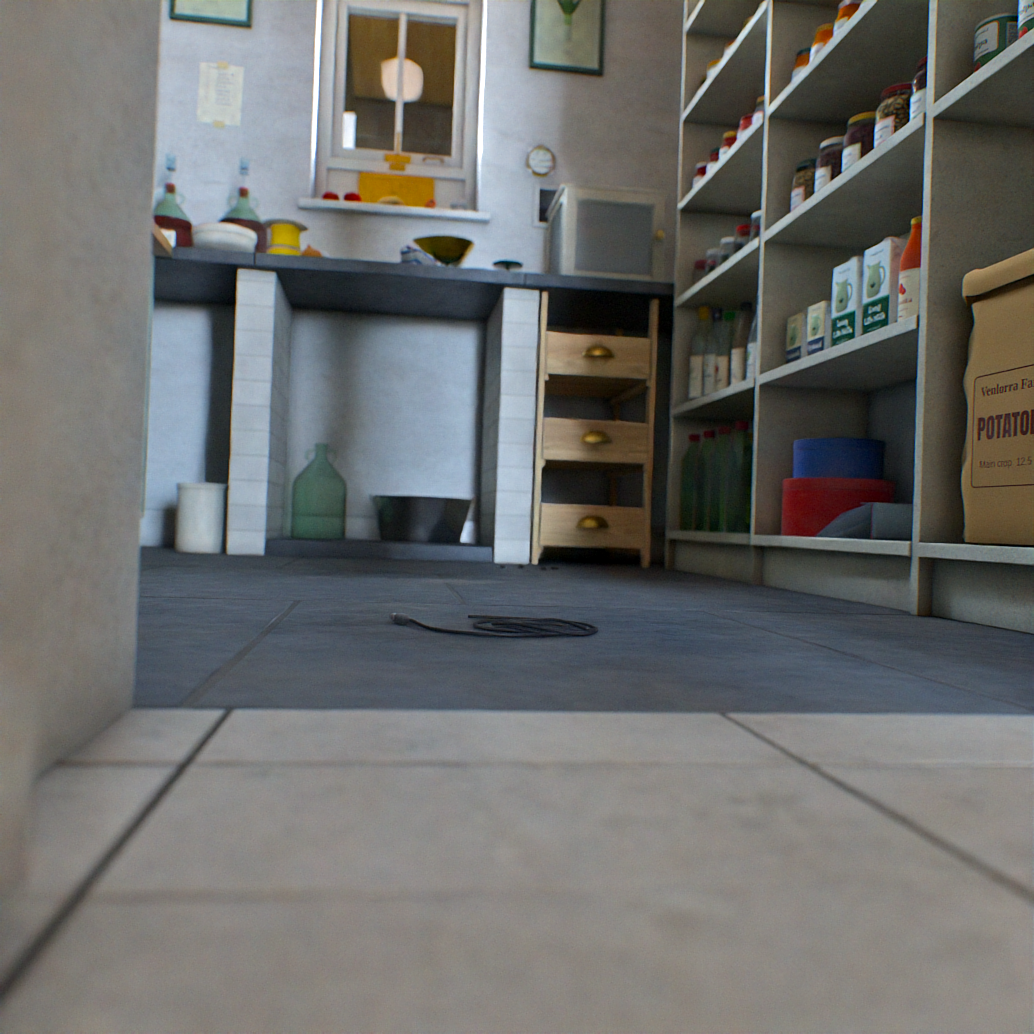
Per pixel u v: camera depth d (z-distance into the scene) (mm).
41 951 267
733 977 264
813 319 2017
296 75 3252
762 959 276
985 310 1383
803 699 708
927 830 404
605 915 303
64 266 439
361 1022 234
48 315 288
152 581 1624
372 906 304
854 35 1803
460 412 3325
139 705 601
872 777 488
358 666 788
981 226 1510
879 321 1747
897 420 2081
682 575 2488
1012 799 456
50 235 287
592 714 623
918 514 1497
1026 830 408
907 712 671
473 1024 235
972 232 1507
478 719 594
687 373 2843
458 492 3322
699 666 858
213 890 311
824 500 1954
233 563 2288
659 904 314
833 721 629
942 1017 247
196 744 508
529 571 2423
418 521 2882
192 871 327
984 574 1366
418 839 368
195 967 259
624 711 640
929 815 425
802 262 2188
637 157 3419
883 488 1954
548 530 2861
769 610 1490
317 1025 232
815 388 2190
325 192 3293
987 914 315
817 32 2019
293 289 2967
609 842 372
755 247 2215
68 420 453
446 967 264
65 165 435
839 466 1964
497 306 3011
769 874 344
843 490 1940
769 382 2124
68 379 450
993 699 746
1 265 252
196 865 332
